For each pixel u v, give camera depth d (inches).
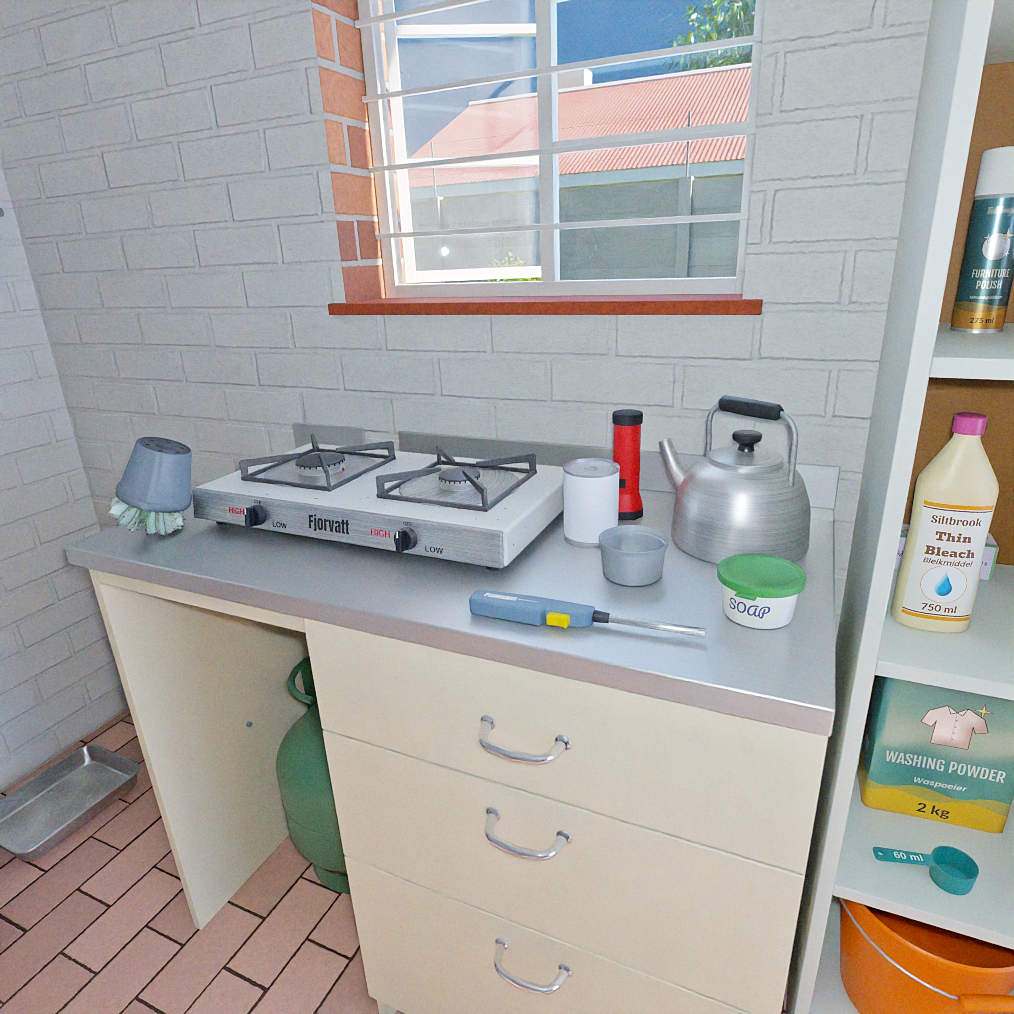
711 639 28.40
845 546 42.60
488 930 36.92
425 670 32.02
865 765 40.50
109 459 70.58
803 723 24.46
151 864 59.87
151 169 55.21
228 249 54.74
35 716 71.20
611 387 45.40
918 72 33.26
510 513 35.98
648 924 31.69
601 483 36.20
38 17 54.71
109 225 59.28
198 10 48.49
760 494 33.62
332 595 33.43
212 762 52.90
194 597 38.83
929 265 24.59
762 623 28.76
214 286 56.67
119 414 67.43
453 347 49.30
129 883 58.06
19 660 69.05
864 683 31.00
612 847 30.95
